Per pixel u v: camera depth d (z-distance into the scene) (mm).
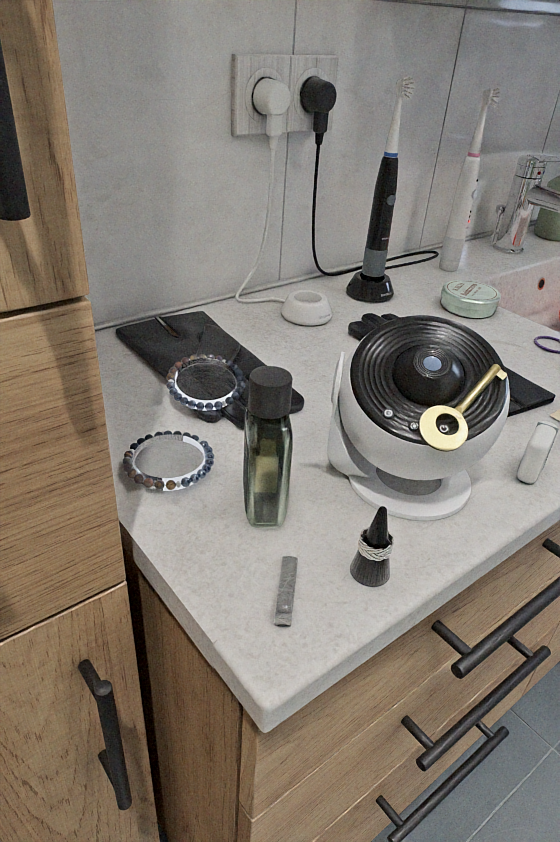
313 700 407
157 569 420
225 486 496
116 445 532
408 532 464
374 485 500
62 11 542
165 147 662
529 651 632
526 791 1135
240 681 358
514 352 728
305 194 813
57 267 287
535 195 970
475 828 1078
